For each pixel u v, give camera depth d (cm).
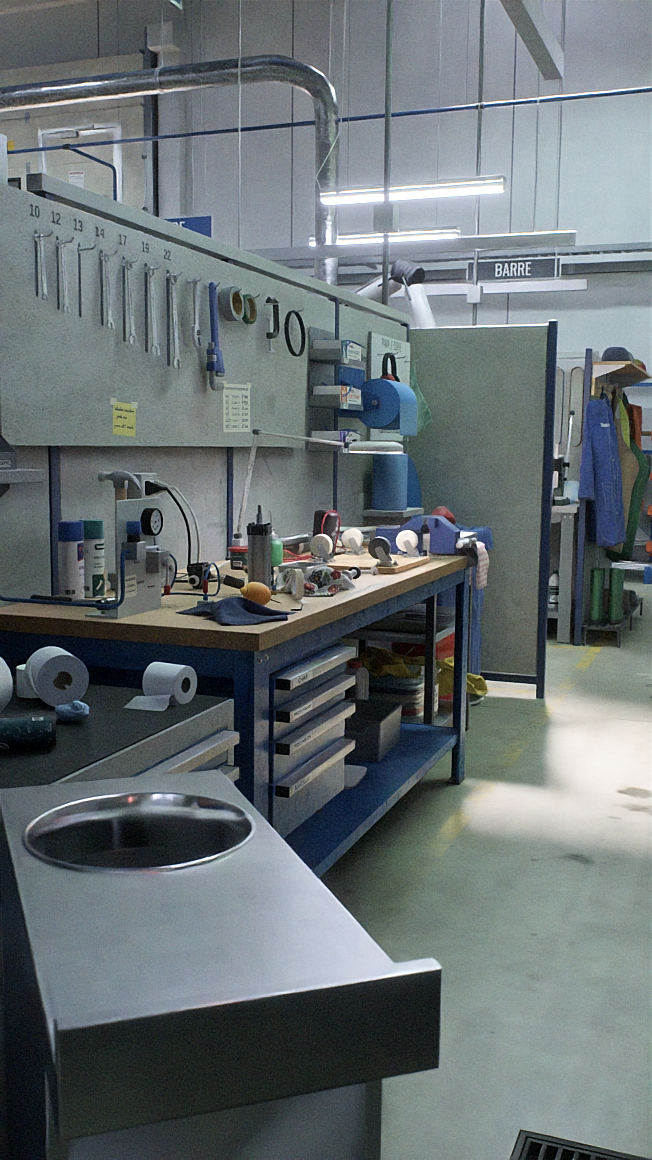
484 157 1134.9
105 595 294.5
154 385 327.0
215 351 351.9
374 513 517.7
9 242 261.0
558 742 488.6
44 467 286.5
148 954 105.8
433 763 393.5
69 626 255.3
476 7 1121.5
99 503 311.5
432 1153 203.9
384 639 450.8
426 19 1140.4
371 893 321.9
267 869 127.2
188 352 345.3
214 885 122.5
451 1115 215.6
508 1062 234.3
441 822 383.2
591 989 266.3
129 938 109.1
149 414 325.2
